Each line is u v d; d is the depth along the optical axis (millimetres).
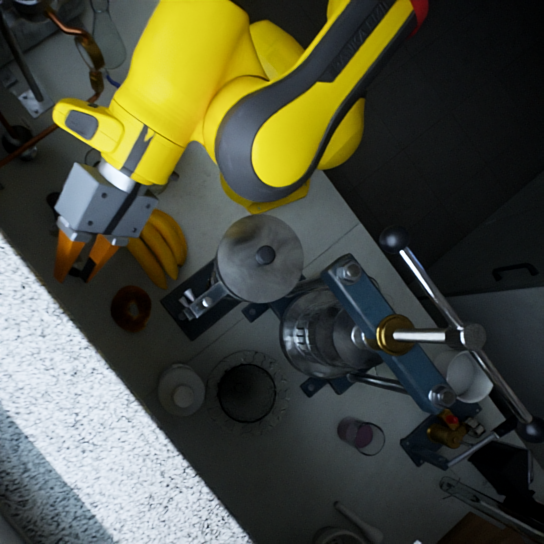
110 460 399
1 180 911
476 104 2058
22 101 912
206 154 970
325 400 1004
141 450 403
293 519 991
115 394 400
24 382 389
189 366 961
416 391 609
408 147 2009
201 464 963
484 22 2067
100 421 398
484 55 2066
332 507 1004
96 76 794
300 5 1943
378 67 353
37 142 853
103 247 512
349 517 987
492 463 982
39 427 391
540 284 1148
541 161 2103
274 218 518
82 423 396
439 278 1693
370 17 329
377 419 1021
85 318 932
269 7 1924
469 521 1025
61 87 929
